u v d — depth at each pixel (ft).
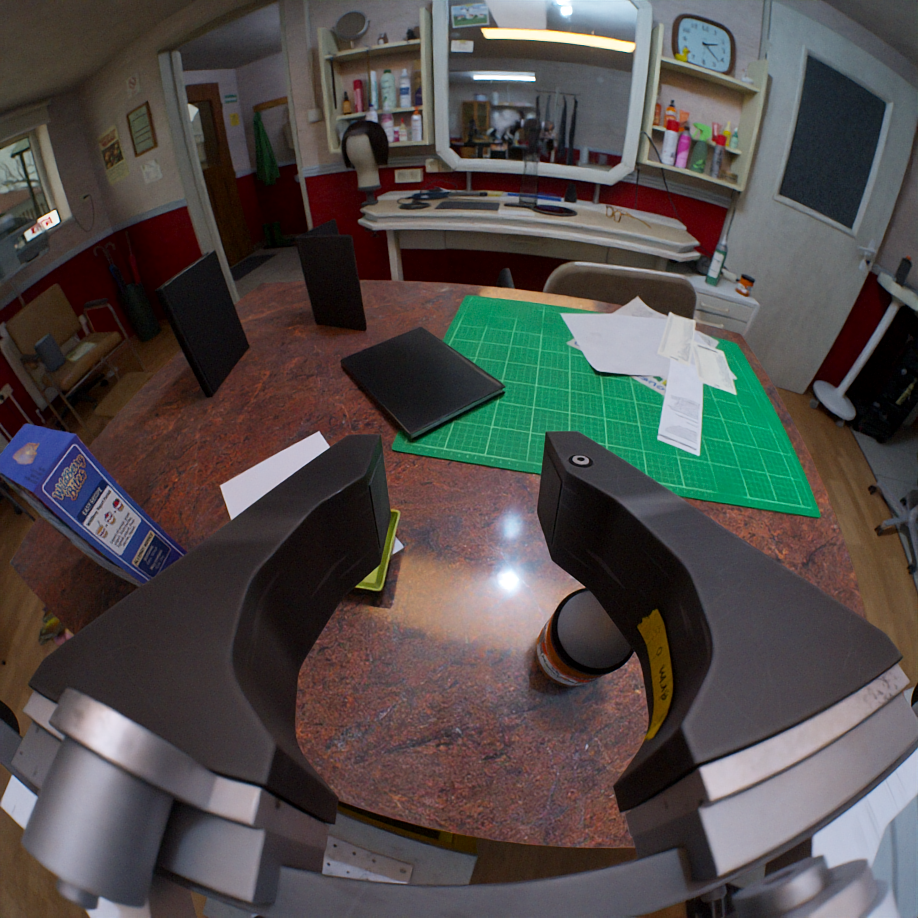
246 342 2.030
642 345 2.023
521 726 0.834
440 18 2.766
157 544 0.973
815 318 4.708
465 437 1.521
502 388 1.656
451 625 1.030
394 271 4.857
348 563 0.249
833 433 5.157
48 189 3.812
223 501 1.309
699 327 2.273
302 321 2.257
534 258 5.738
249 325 2.280
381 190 5.218
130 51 2.541
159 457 1.465
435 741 0.809
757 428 1.577
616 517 0.218
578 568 0.261
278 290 2.668
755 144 3.191
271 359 1.964
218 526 1.232
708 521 0.191
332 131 4.116
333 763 0.752
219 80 6.625
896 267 3.425
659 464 1.422
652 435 1.533
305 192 5.302
